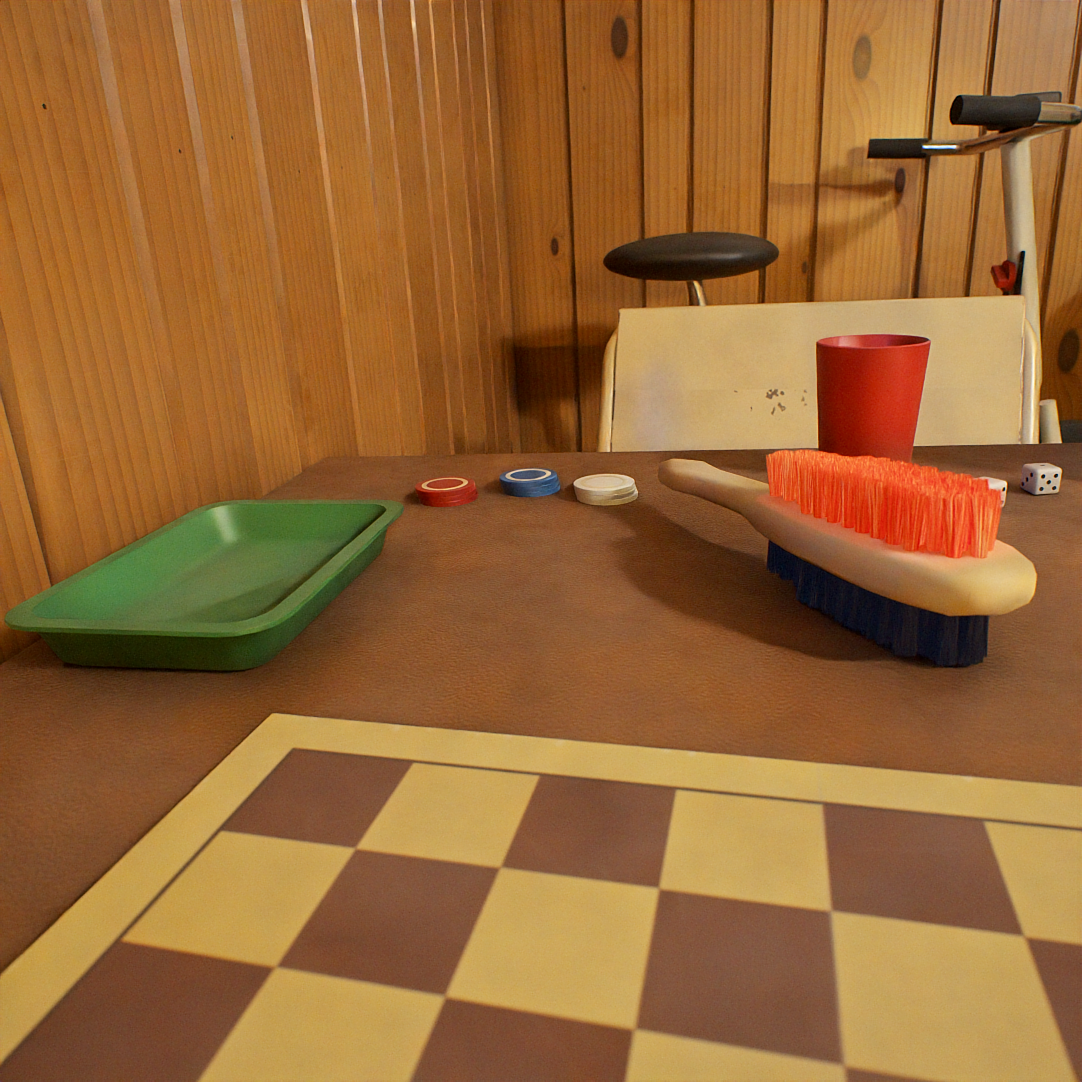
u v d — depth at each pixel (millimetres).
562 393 1726
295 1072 170
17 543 415
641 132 1551
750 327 930
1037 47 1420
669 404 947
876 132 1495
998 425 854
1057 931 193
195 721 308
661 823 236
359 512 473
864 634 345
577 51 1518
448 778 262
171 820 249
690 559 435
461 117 1290
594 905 208
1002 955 188
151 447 523
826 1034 172
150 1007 187
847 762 263
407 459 675
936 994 179
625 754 269
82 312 462
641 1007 180
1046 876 209
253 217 651
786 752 270
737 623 361
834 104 1490
